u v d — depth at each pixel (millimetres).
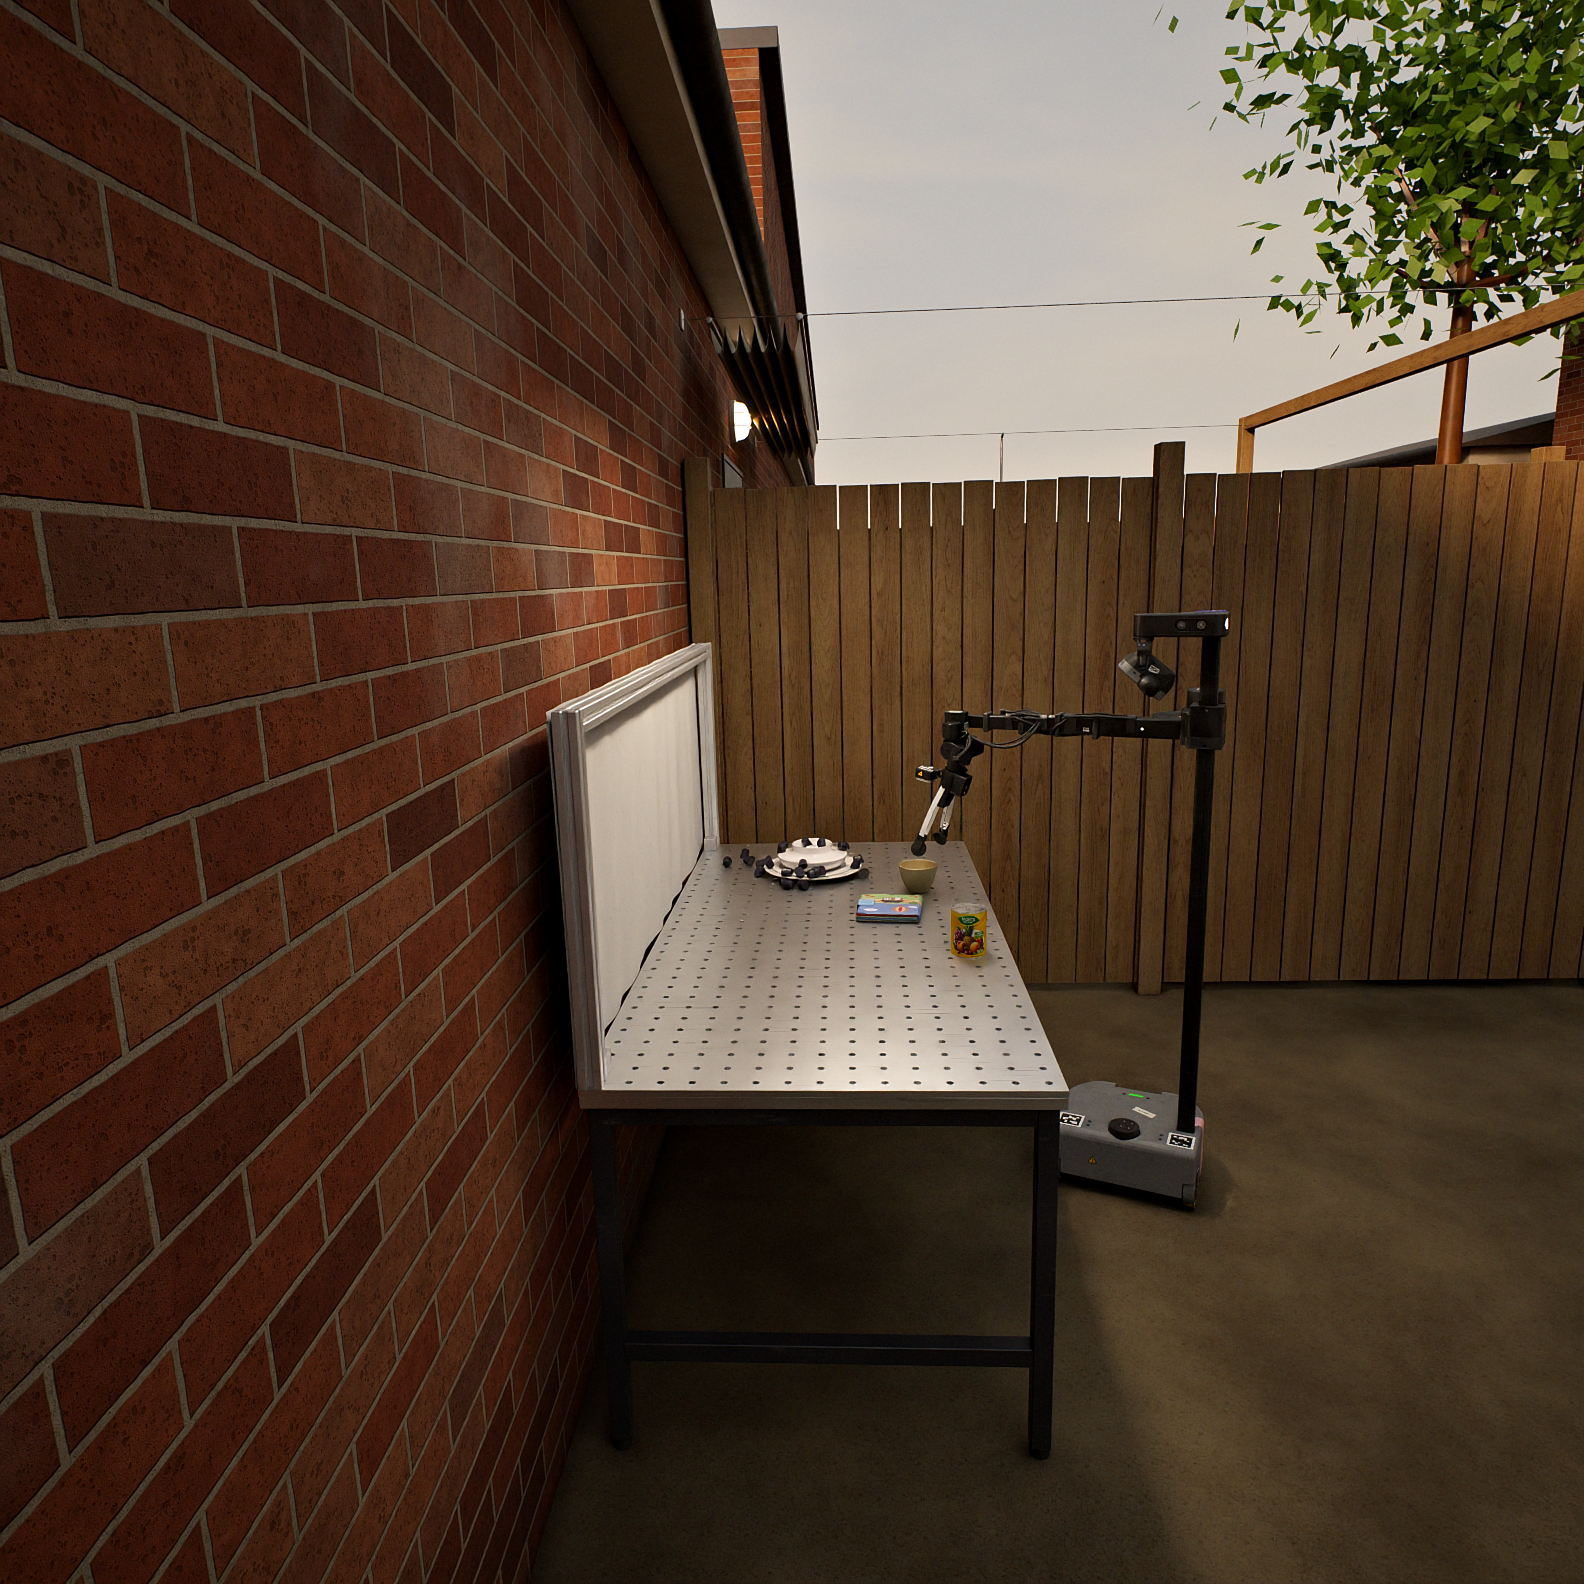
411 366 1266
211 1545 828
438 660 1334
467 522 1449
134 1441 741
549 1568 1661
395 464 1214
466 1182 1399
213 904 846
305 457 1007
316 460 1028
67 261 697
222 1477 844
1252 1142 2819
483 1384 1449
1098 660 3588
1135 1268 2328
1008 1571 1634
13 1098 639
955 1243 2432
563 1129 1886
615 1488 1803
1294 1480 1781
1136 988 3817
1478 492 3426
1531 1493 1744
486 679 1516
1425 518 3449
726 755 3709
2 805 634
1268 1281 2274
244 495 901
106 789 725
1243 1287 2258
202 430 843
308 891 997
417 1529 1220
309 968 997
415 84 1294
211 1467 829
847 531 3536
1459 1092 3050
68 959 686
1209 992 3807
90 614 712
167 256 802
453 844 1374
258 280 930
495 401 1580
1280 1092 3079
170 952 791
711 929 2498
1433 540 3462
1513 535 3449
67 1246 681
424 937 1273
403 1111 1203
